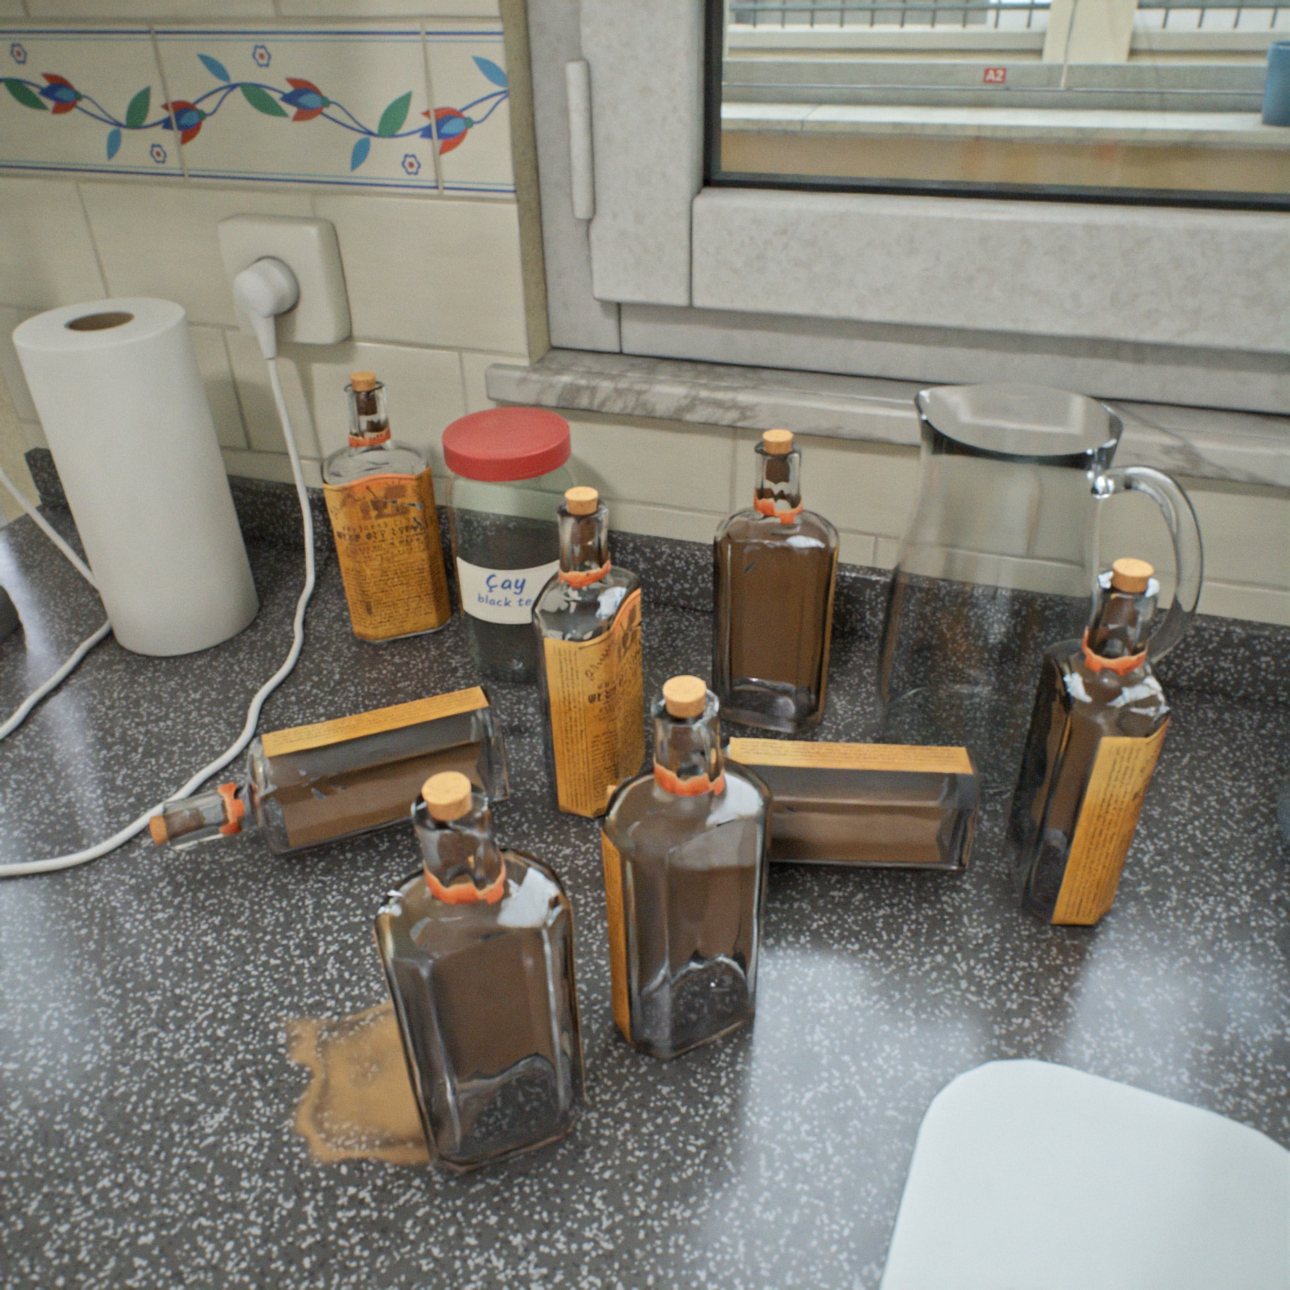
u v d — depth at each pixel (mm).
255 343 850
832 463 743
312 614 837
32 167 832
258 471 919
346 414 857
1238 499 667
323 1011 537
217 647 804
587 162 693
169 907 596
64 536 954
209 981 554
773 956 556
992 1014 524
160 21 736
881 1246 436
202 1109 495
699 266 711
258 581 880
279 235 763
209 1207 457
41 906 599
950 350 708
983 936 563
